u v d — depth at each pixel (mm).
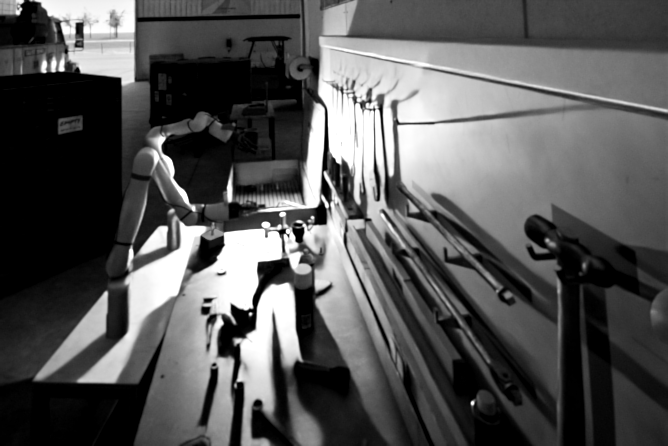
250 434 1020
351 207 1550
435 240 891
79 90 3475
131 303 1784
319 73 2591
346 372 1150
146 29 17027
